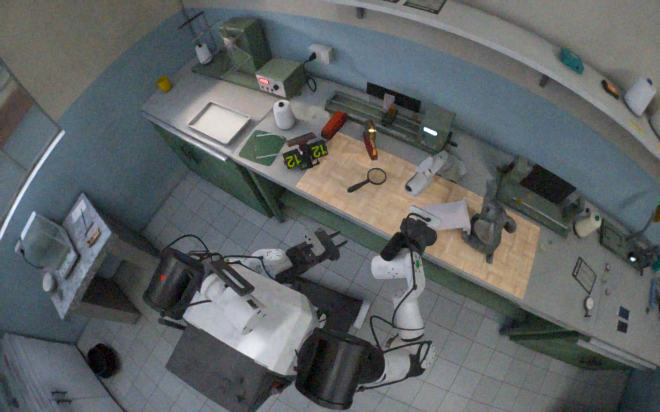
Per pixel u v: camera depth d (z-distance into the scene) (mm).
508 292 884
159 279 533
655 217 586
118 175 1701
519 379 1325
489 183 837
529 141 1054
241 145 1324
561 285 854
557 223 970
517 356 1417
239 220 2119
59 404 785
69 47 942
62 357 1238
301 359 472
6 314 859
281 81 1323
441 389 1404
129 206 1905
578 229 920
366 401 1425
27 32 633
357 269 1873
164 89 1607
